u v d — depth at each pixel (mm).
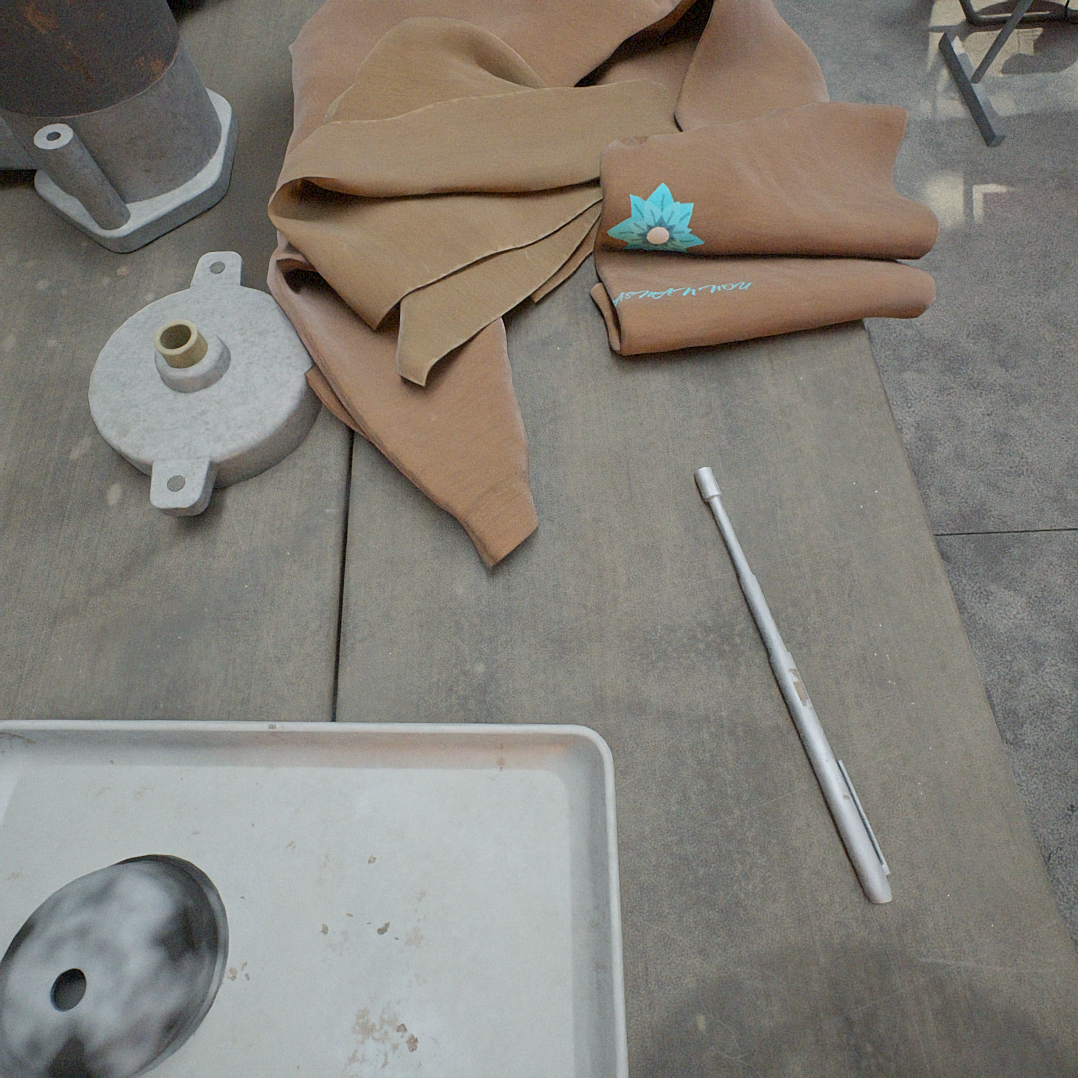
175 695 217
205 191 300
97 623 227
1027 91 1689
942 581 228
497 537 221
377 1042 175
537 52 307
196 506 226
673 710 212
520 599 228
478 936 184
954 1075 174
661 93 314
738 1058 176
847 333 273
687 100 307
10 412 263
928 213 269
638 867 194
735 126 271
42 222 306
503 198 278
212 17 369
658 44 328
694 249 270
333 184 247
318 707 214
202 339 234
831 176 279
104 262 295
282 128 329
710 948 186
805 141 278
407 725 190
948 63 1737
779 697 213
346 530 248
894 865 193
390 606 228
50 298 287
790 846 196
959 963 184
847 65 1747
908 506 240
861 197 277
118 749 204
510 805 198
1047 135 1622
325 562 235
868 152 291
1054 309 1405
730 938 187
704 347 271
